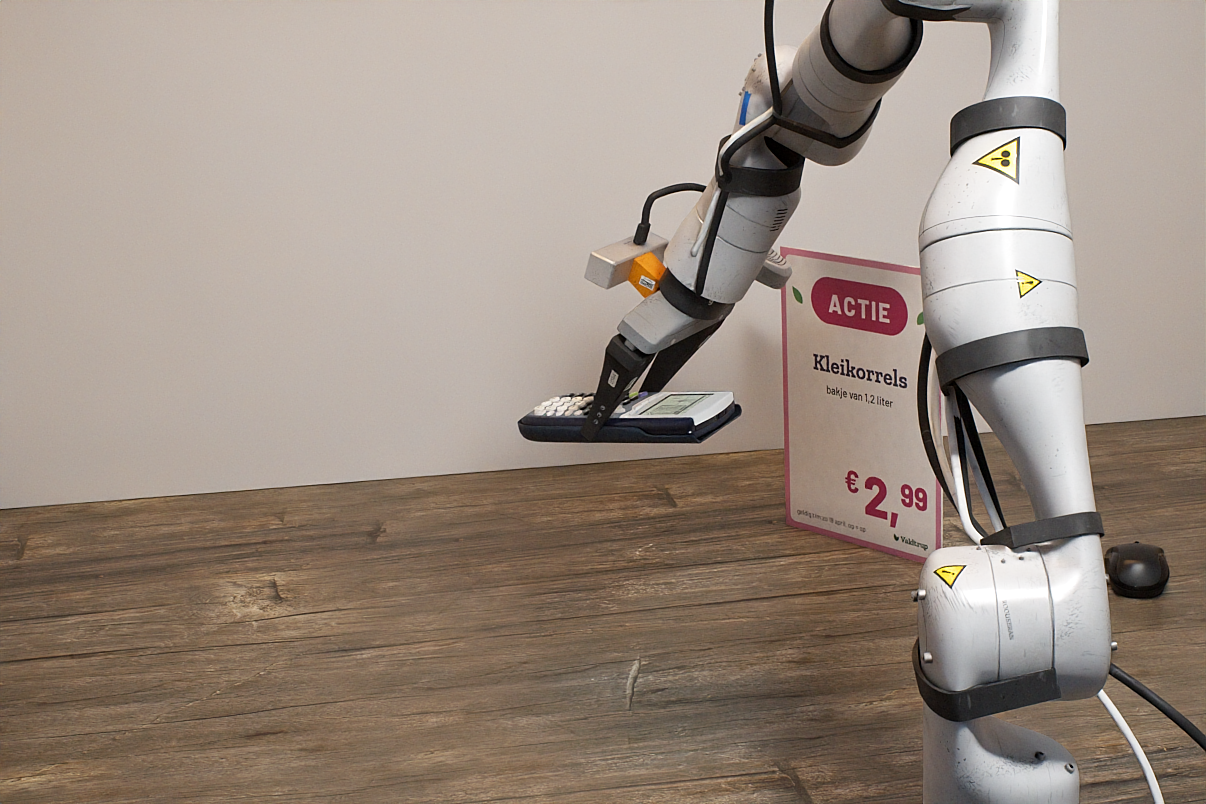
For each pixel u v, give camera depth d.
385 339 2.358
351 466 2.395
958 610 1.130
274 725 1.754
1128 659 1.805
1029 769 1.164
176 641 1.948
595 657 1.866
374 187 2.308
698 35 2.301
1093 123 2.381
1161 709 1.189
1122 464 2.332
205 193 2.288
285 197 2.300
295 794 1.626
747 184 1.557
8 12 2.210
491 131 2.305
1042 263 1.170
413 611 1.996
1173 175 2.409
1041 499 1.170
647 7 2.286
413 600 2.024
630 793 1.602
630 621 1.945
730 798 1.586
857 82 1.401
